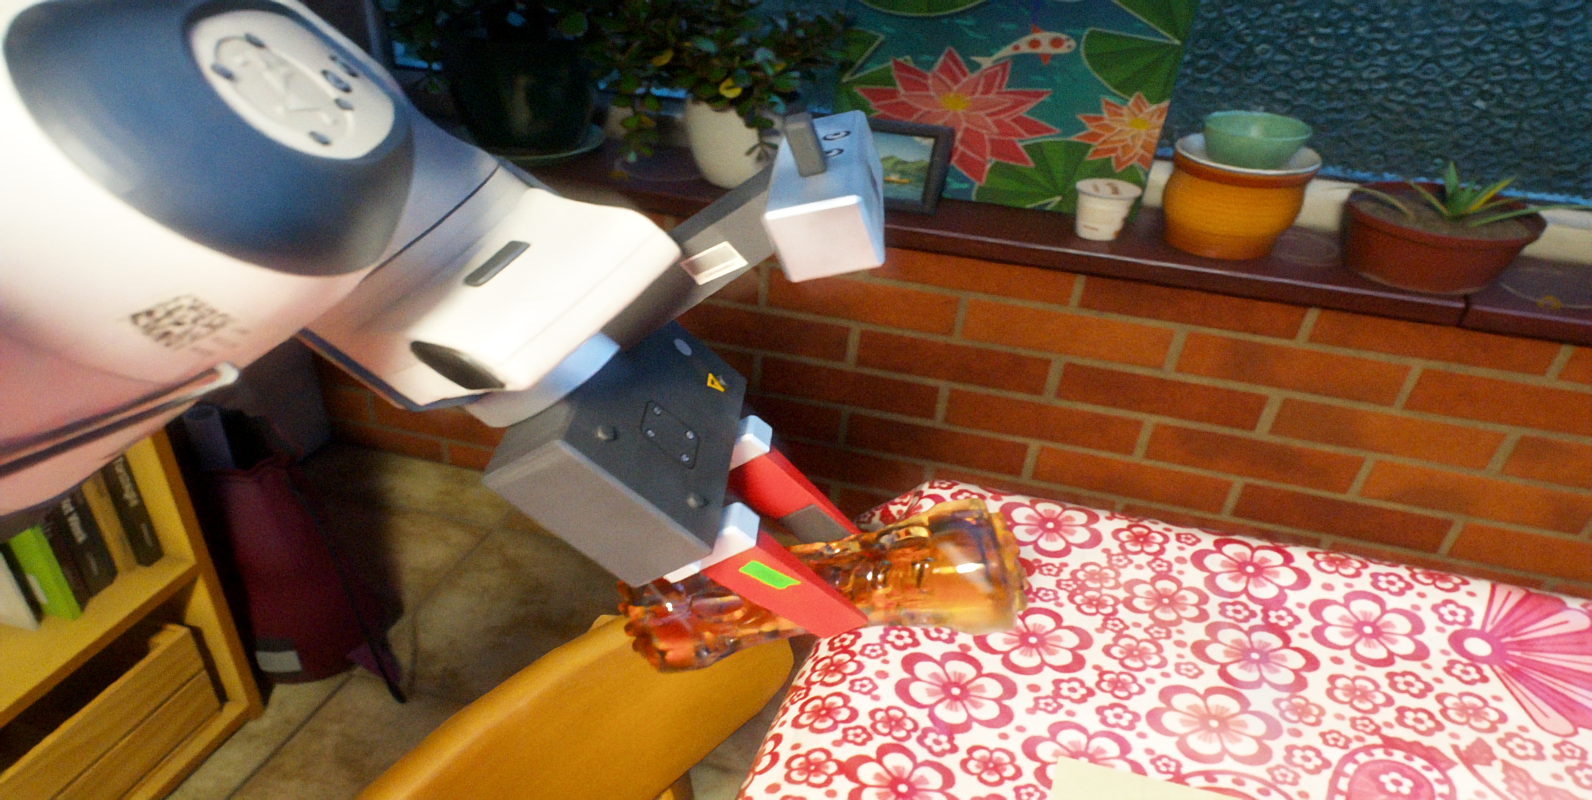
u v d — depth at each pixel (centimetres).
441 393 35.5
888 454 157.0
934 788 47.4
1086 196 126.2
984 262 134.8
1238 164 120.1
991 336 140.6
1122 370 138.5
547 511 36.5
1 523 30.3
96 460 29.8
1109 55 125.4
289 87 26.8
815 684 52.4
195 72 24.2
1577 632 56.1
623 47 127.6
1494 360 124.2
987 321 139.5
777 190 32.9
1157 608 57.5
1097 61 126.1
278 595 134.0
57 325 24.8
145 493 115.6
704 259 35.9
